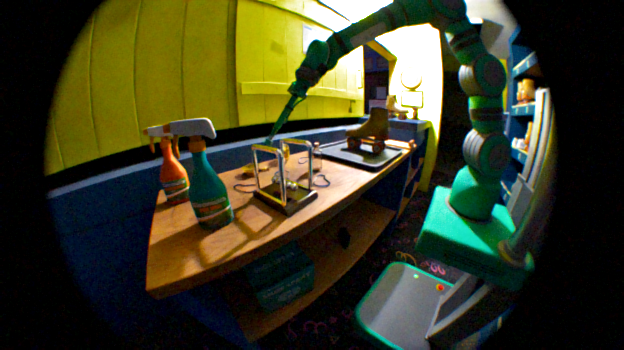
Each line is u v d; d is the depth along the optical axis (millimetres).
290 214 336
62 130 179
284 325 632
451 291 396
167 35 388
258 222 317
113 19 201
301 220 324
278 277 496
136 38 309
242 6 516
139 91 392
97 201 269
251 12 555
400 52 1716
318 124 1361
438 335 265
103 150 332
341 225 1100
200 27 463
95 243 252
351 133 840
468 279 315
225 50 578
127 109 376
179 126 222
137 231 384
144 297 382
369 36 315
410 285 585
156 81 428
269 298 474
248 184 493
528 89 418
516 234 122
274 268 535
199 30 466
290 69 794
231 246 248
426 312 415
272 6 604
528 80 394
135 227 379
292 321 658
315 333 581
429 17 217
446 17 185
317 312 712
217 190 277
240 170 614
